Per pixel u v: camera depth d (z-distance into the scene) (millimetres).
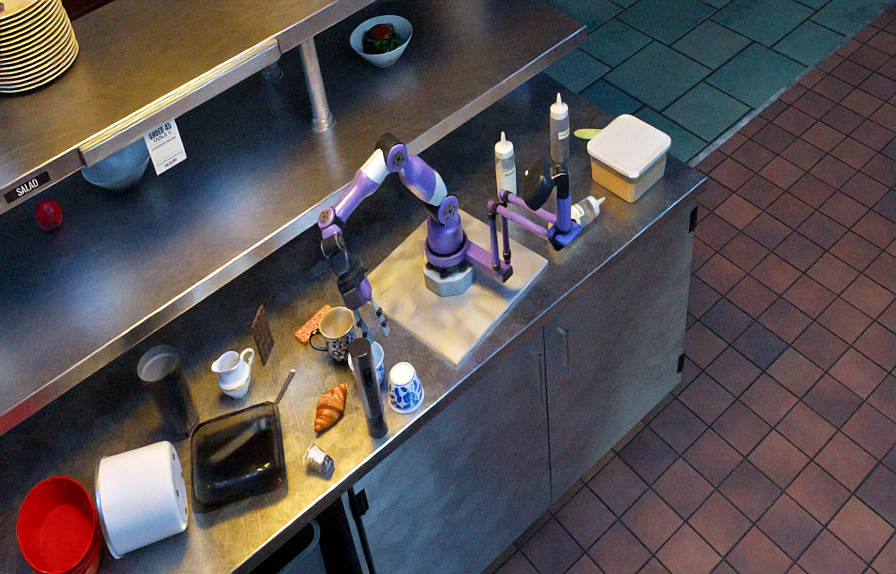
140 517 1794
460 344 2152
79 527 1913
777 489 2857
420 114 2424
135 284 2110
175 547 1893
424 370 2129
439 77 2532
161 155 2037
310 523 2223
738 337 3292
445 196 2131
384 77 2569
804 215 3665
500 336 2170
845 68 4293
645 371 2778
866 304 3314
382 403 1973
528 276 2275
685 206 2448
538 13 2695
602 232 2367
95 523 1849
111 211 2312
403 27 2637
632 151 2411
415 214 2513
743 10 4747
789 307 3351
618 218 2395
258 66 2097
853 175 3793
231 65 2053
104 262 2179
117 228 2261
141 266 2151
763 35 4568
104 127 1935
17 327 2063
